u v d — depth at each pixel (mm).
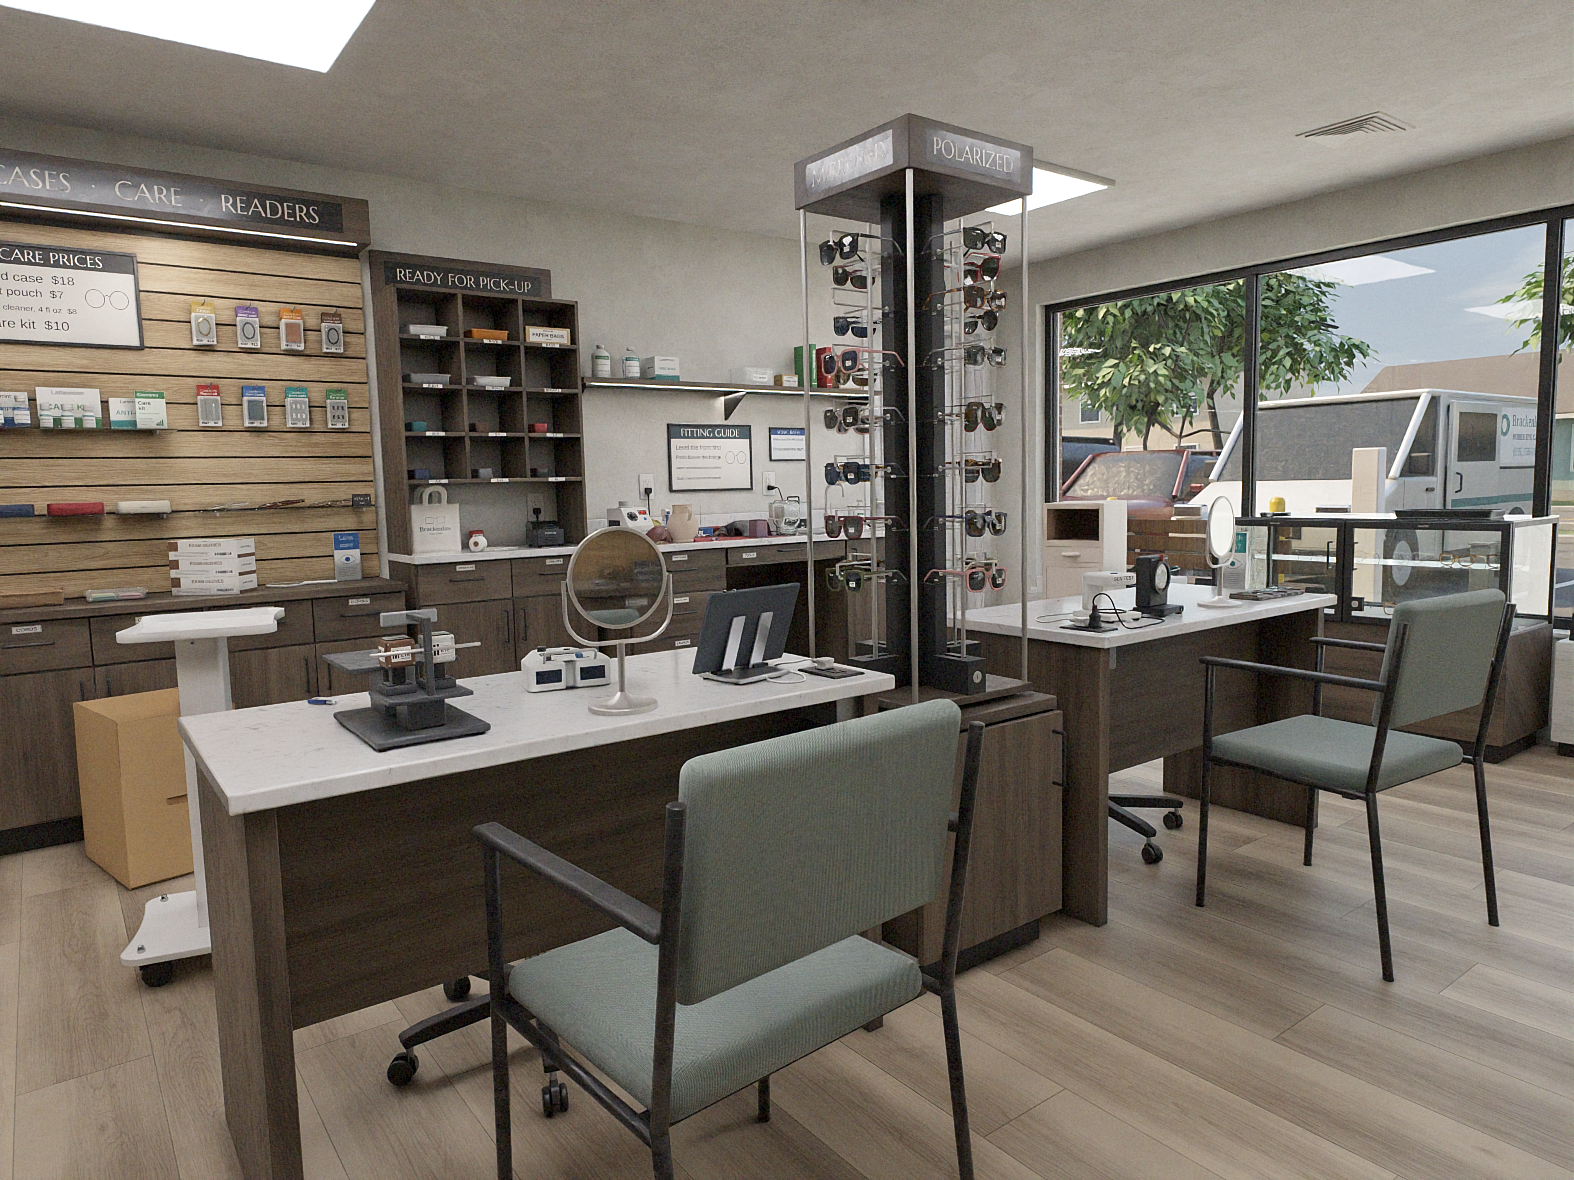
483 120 3543
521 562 4203
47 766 3279
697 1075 1203
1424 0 2799
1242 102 3540
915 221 2336
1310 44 3071
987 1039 2077
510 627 4193
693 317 5055
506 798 1798
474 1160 1739
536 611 4257
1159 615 2778
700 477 5121
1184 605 3017
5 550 3461
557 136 3722
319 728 1698
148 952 2374
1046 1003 2213
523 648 4233
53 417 3472
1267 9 2831
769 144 3864
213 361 3796
